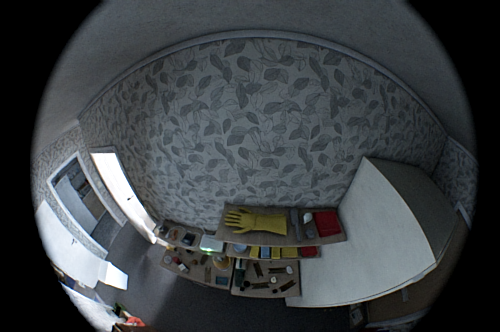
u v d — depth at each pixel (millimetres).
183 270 916
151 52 276
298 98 412
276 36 283
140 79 365
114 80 322
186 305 1007
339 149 500
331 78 349
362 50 222
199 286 1342
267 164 576
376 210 368
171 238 829
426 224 120
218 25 230
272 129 488
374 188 403
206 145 548
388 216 292
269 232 590
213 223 896
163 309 803
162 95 422
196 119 484
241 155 562
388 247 242
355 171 551
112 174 1147
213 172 626
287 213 690
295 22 202
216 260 1150
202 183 675
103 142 578
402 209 229
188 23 179
